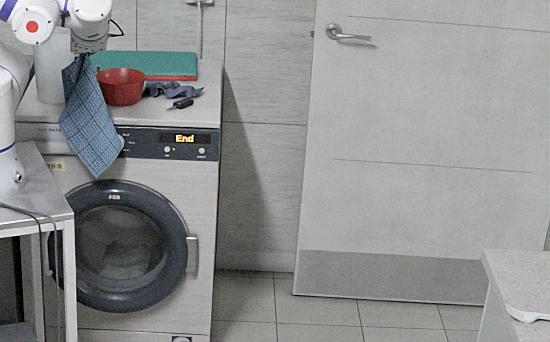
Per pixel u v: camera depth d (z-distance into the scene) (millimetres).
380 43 3129
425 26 3077
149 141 2911
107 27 2503
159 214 2971
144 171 2963
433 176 3314
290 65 3385
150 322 3212
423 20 3069
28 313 3251
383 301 3576
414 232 3424
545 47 3037
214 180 2950
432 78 3154
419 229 3415
